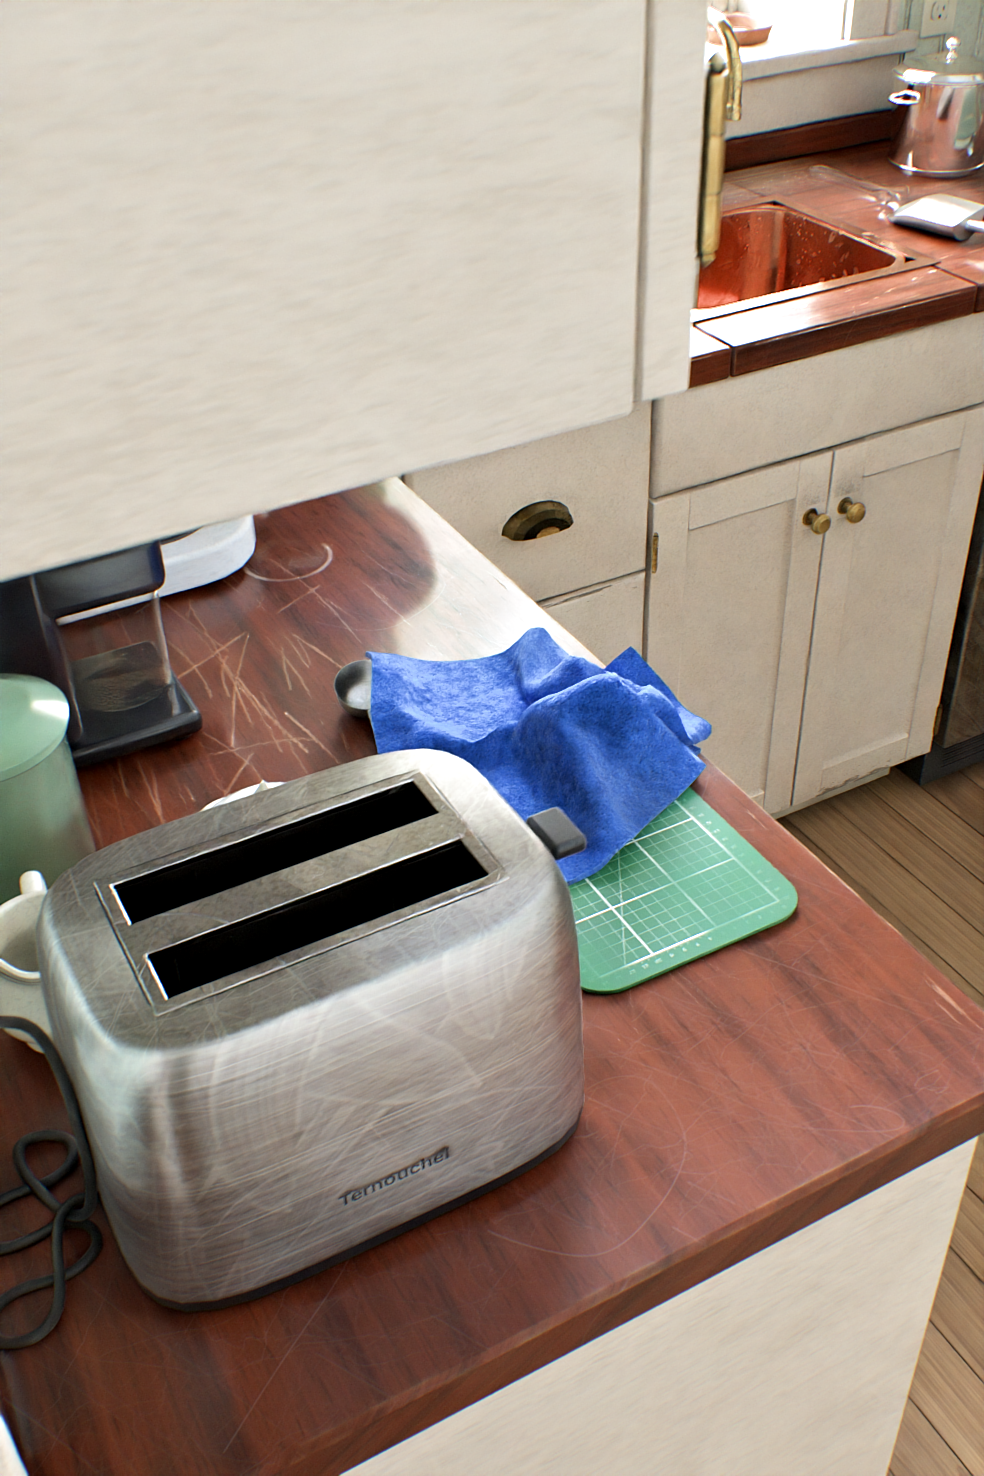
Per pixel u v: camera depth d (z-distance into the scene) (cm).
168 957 69.7
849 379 189.1
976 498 213.8
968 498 213.0
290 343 39.1
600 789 102.5
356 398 40.9
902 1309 96.4
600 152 40.6
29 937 89.8
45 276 35.1
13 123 33.0
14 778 90.8
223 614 129.5
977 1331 170.8
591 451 175.0
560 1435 81.9
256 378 39.2
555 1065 77.1
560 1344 75.4
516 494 173.0
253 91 35.2
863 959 93.5
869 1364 98.7
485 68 37.7
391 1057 69.7
